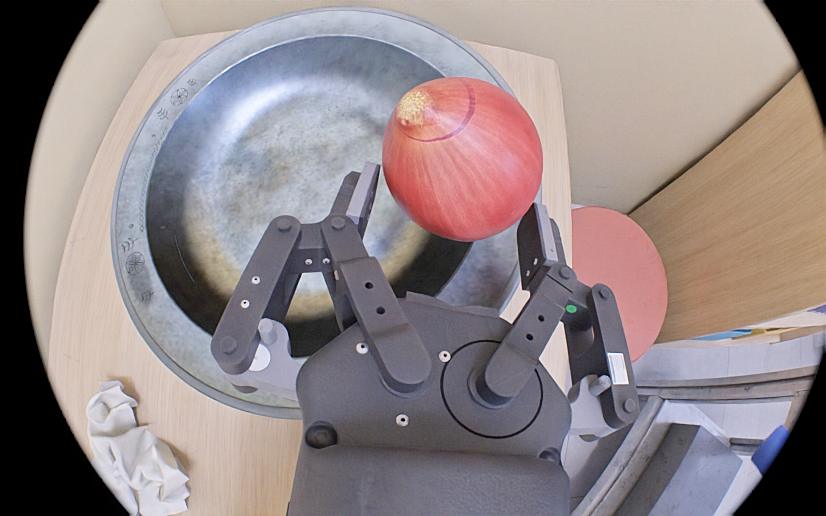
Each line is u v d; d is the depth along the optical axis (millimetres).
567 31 363
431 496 54
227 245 253
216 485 194
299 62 285
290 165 274
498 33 389
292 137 283
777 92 310
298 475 69
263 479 202
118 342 216
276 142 280
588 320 138
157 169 227
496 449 87
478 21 375
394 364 90
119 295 229
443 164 127
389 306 104
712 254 464
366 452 64
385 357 91
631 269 539
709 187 483
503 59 341
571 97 474
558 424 95
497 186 132
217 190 265
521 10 348
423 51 275
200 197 256
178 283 209
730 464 475
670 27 306
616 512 528
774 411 754
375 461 61
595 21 337
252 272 106
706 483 462
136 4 266
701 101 400
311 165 275
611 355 114
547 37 380
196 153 257
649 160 575
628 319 511
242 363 87
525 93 328
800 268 267
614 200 741
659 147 533
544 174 300
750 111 373
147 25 308
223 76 258
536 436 91
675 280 559
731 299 402
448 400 94
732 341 767
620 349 117
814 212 246
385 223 269
